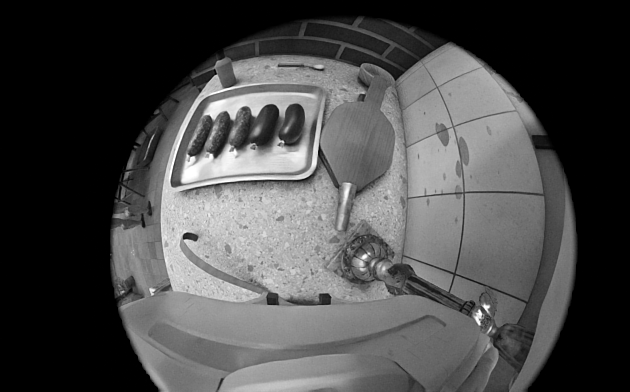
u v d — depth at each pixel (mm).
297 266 238
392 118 239
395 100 227
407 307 76
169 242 121
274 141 172
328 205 236
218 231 172
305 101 164
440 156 186
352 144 185
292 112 138
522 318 53
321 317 62
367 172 215
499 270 107
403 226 308
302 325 52
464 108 86
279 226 213
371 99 147
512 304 75
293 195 211
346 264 251
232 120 122
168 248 120
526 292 56
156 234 453
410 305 79
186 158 101
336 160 191
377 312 71
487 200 120
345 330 52
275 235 214
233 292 199
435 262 230
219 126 99
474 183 136
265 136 143
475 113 73
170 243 122
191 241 149
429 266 244
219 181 135
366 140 187
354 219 259
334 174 202
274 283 228
